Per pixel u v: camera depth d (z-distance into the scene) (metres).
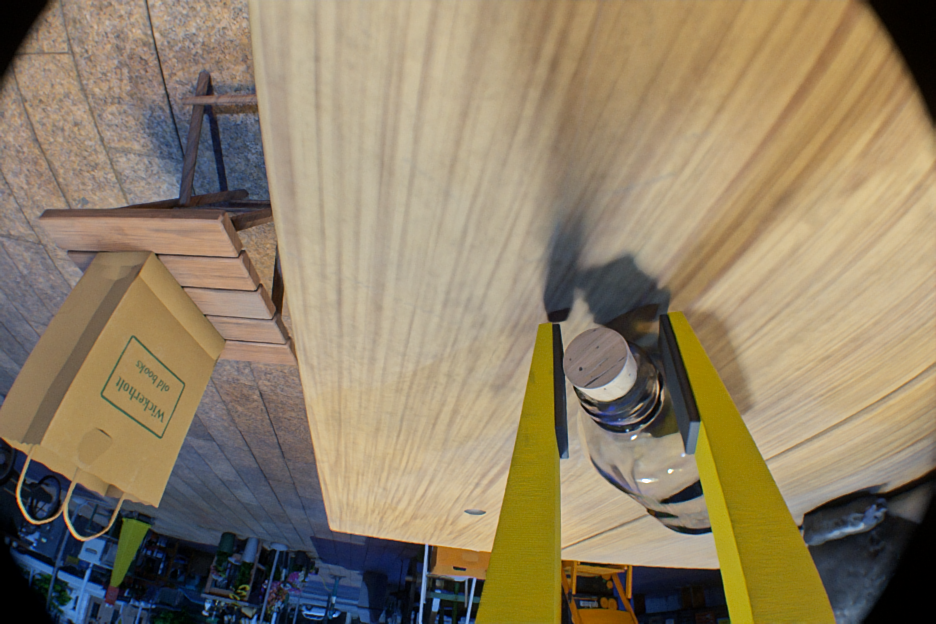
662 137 0.076
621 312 0.116
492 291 0.114
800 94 0.067
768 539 0.061
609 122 0.075
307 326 0.134
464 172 0.086
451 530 0.357
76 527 7.666
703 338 0.122
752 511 0.065
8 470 3.452
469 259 0.105
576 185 0.086
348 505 0.319
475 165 0.085
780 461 0.193
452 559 2.473
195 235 0.542
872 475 0.207
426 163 0.085
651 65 0.067
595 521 0.298
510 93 0.073
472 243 0.101
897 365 0.125
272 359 0.778
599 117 0.075
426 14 0.064
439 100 0.075
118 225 0.537
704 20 0.060
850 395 0.141
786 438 0.172
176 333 0.625
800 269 0.098
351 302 0.123
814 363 0.128
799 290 0.103
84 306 0.531
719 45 0.063
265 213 0.657
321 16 0.065
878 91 0.063
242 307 0.660
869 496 0.230
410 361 0.146
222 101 0.793
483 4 0.062
